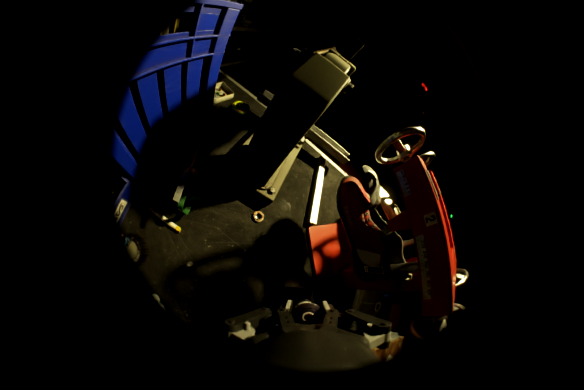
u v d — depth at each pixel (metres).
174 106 0.177
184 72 0.155
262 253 0.314
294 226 0.410
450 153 3.162
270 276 0.290
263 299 0.242
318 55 0.195
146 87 0.087
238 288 0.226
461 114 2.307
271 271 0.299
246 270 0.265
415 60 2.152
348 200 0.312
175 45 0.086
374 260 0.226
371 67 2.770
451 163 2.608
